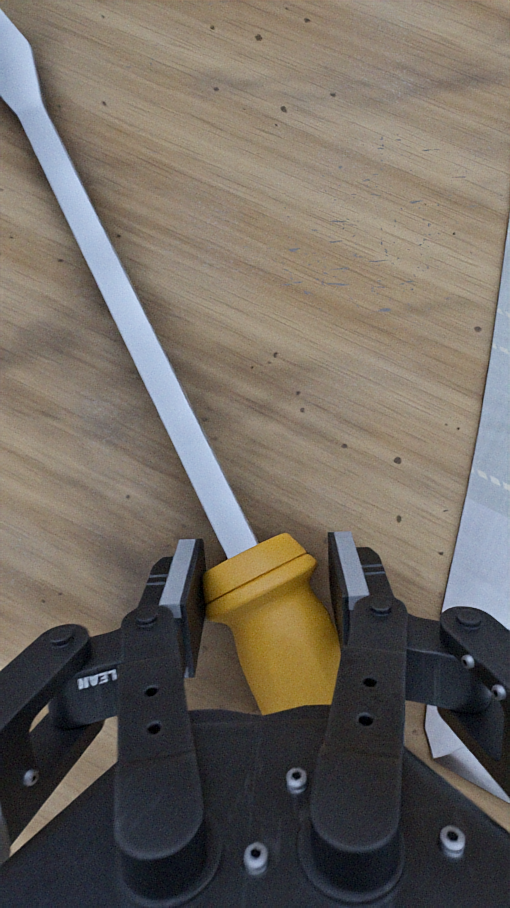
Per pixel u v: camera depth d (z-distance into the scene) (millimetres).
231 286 201
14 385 201
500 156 202
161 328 201
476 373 193
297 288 200
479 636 121
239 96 210
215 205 205
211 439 195
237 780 93
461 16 210
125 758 91
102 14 217
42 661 122
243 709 183
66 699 127
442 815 85
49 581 192
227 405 196
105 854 83
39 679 117
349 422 193
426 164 203
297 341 197
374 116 206
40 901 77
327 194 204
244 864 80
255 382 196
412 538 187
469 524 186
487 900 74
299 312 199
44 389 200
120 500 194
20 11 219
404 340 196
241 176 206
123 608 189
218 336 199
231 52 213
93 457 196
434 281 198
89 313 203
